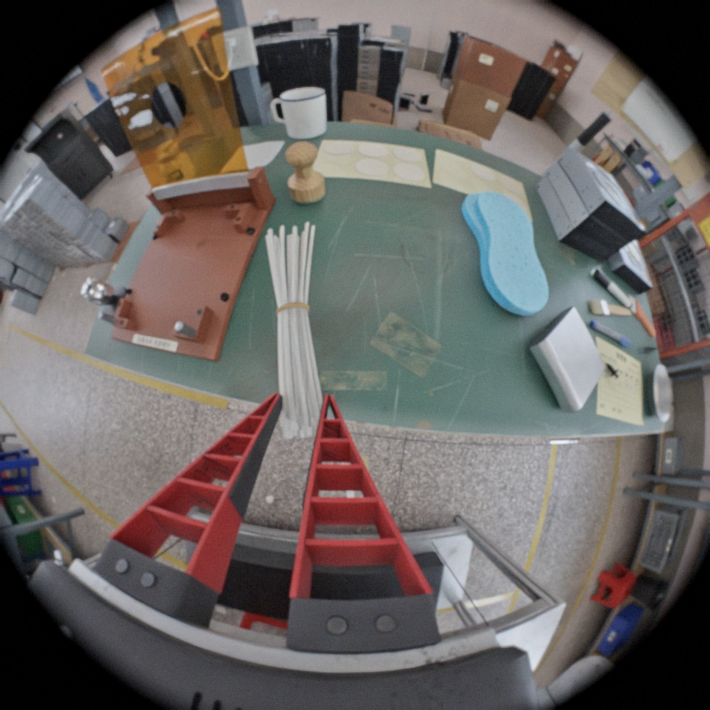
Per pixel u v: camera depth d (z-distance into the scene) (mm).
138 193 1280
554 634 591
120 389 920
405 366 240
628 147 728
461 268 271
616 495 865
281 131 340
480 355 246
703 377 589
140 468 836
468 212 279
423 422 228
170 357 231
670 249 666
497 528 852
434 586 580
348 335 244
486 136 1536
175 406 927
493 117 1304
